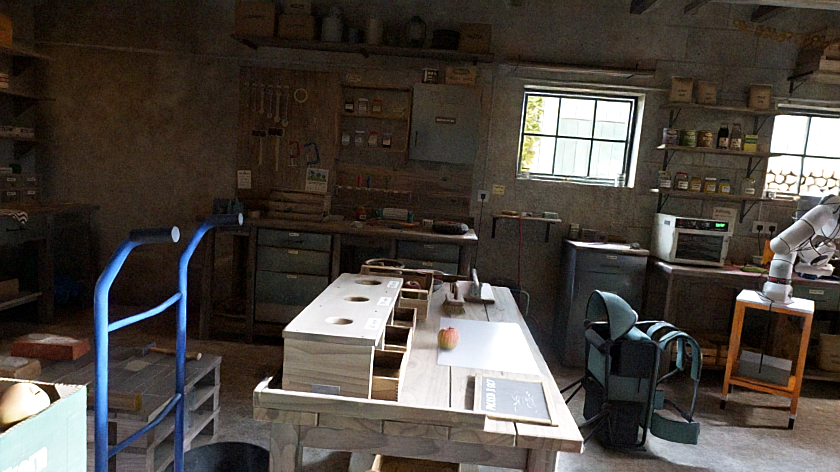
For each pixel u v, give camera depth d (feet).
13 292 12.300
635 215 13.799
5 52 13.013
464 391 4.255
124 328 12.961
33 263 13.369
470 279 14.225
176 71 13.985
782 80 13.221
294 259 12.219
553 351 13.878
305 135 13.893
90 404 5.938
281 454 3.844
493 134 13.746
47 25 14.021
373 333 3.898
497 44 13.478
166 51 13.855
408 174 13.904
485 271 14.179
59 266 14.792
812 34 12.590
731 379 10.896
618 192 13.753
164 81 14.033
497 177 13.870
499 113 13.676
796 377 10.263
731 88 13.307
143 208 14.470
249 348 12.310
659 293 14.004
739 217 13.666
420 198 13.962
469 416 3.633
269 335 12.559
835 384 13.125
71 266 14.774
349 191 14.039
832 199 10.306
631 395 8.962
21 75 13.781
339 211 14.109
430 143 13.094
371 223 12.771
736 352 11.823
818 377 12.042
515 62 12.945
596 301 9.718
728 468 8.695
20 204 13.023
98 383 3.795
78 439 2.865
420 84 12.940
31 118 14.228
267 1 13.652
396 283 5.621
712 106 12.693
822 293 11.742
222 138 14.130
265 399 3.696
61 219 13.043
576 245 12.345
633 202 13.762
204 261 12.395
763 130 13.384
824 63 12.228
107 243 14.640
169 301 4.578
